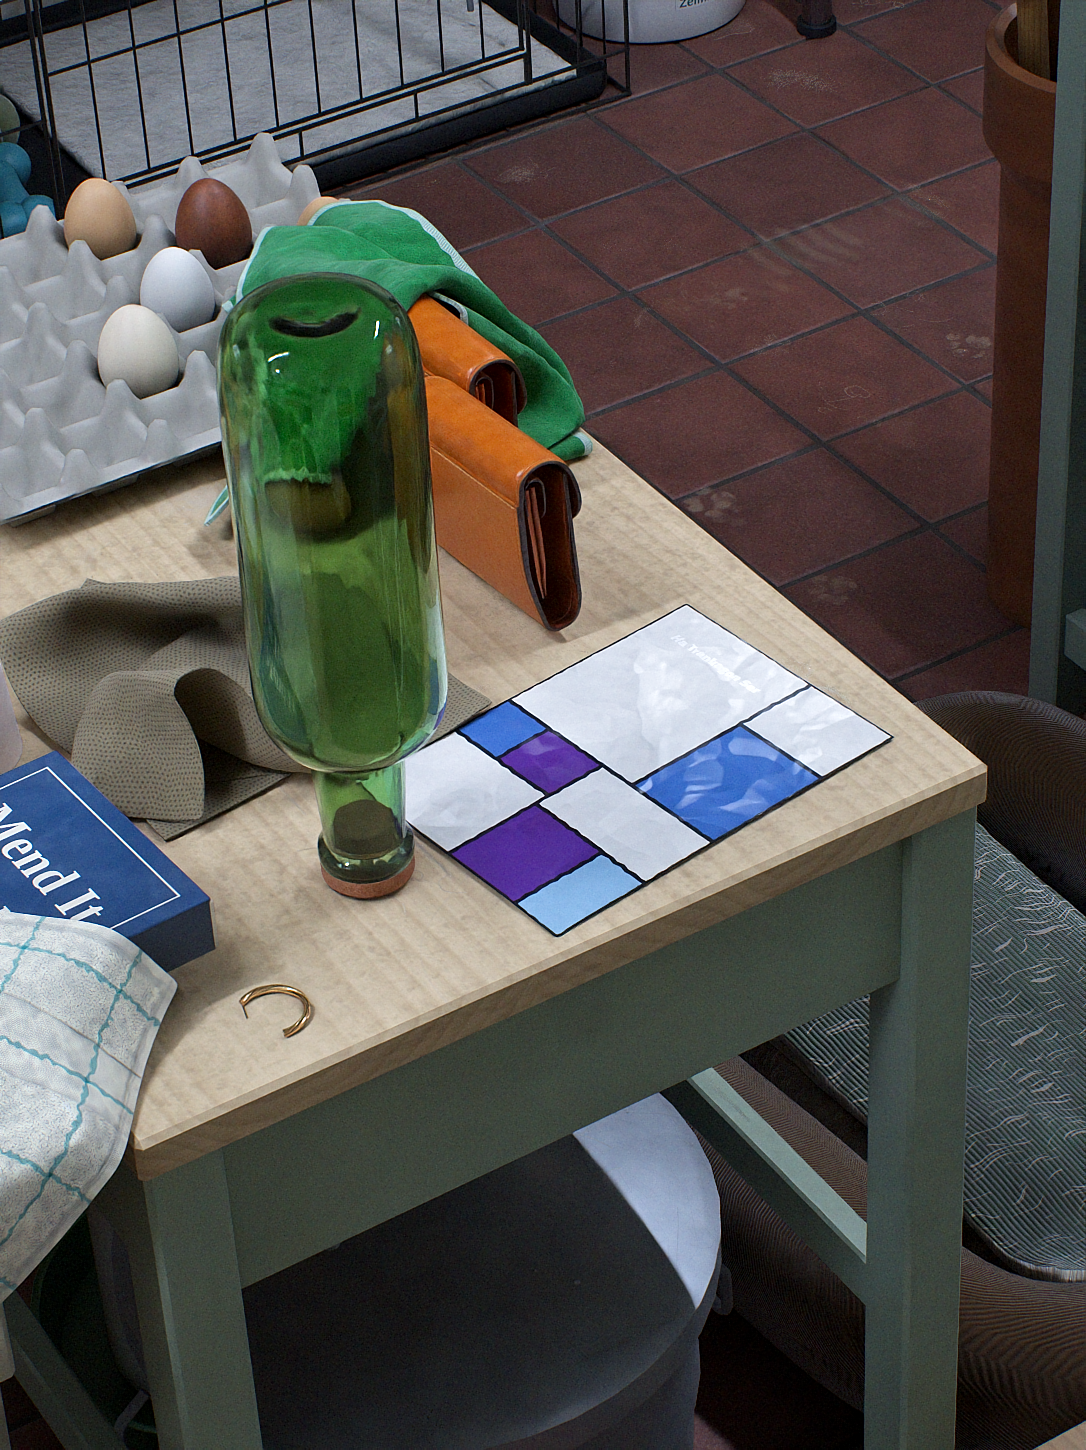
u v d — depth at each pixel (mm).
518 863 1675
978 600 3044
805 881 1690
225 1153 1593
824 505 3164
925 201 3568
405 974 1621
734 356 3360
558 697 1772
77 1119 1524
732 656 1792
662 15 3821
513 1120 1686
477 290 1909
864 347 3362
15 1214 1515
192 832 1707
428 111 3712
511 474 1755
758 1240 2302
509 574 1798
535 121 3729
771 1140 2038
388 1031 1593
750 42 3843
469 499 1799
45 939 1570
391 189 3633
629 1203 1959
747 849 1679
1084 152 2589
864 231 3528
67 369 1979
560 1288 1909
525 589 1789
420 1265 1915
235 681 1704
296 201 2121
